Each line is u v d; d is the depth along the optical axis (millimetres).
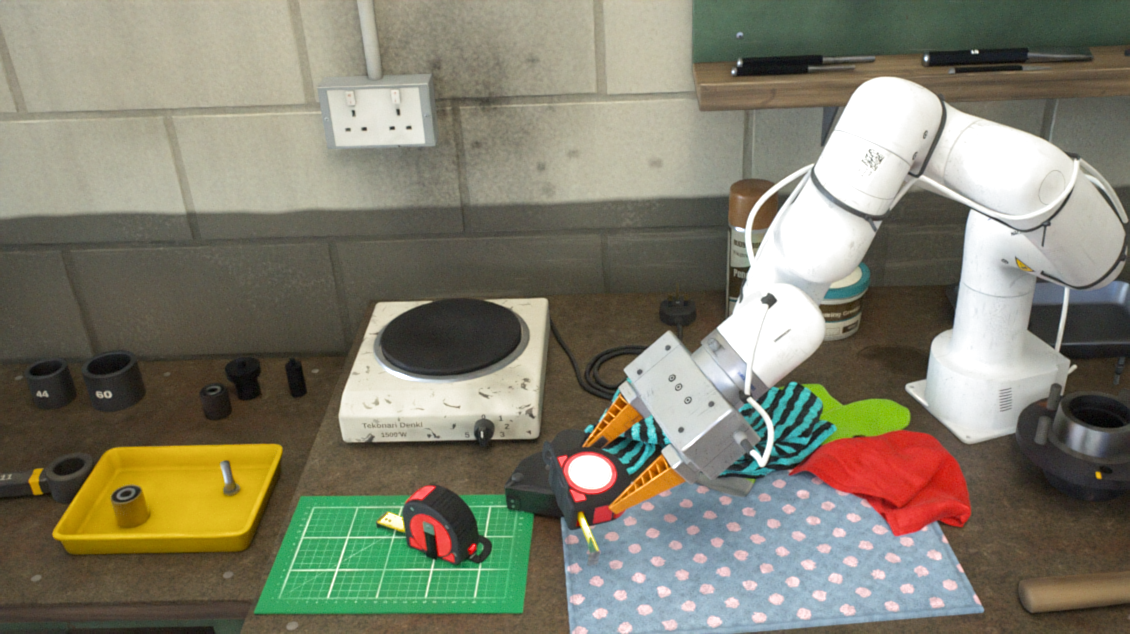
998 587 1092
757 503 1210
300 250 1626
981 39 1400
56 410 1623
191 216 1607
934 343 1342
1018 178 991
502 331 1417
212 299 1673
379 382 1349
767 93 1302
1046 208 1002
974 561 1124
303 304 1673
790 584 1102
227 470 1410
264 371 1688
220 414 1578
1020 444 1206
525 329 1434
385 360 1383
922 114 1004
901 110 995
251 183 1574
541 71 1478
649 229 1595
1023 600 1062
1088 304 1543
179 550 1335
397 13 1445
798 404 1334
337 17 1450
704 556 1142
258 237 1620
